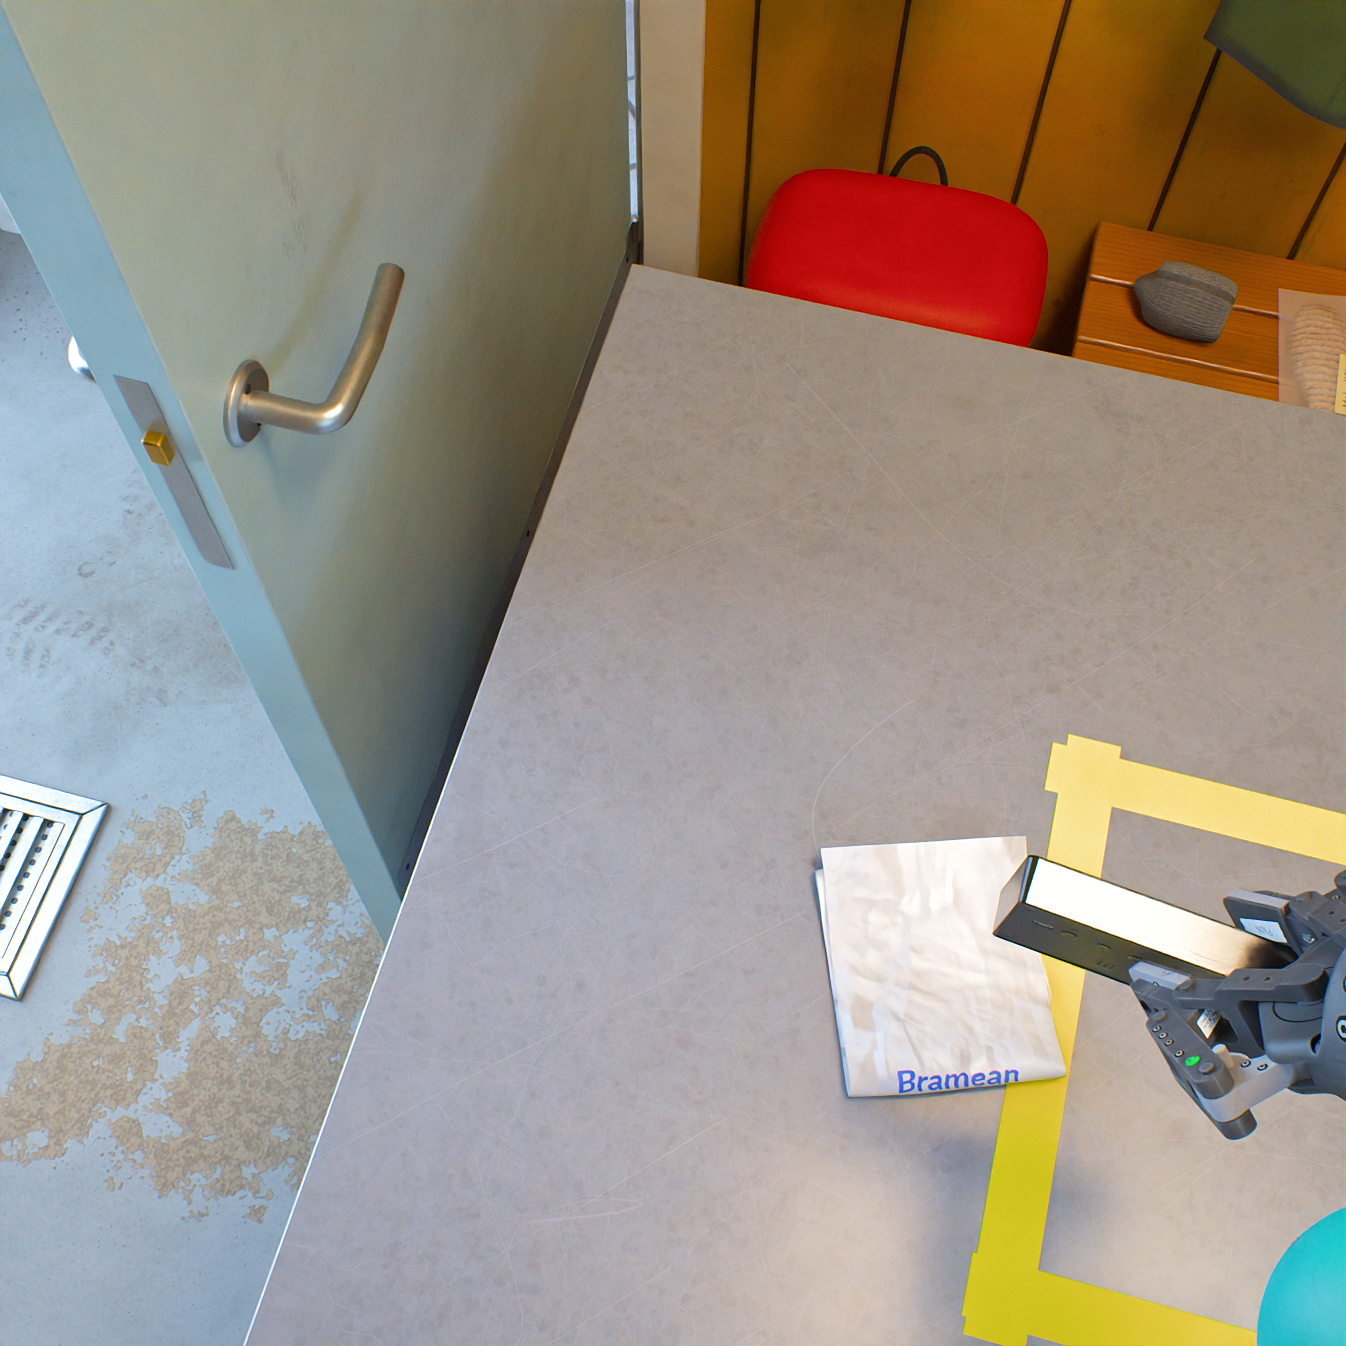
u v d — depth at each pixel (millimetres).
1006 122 1681
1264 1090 552
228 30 843
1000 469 1093
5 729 1975
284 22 905
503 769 996
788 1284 861
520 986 935
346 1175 888
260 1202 1724
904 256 1651
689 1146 894
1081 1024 923
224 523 1005
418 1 1098
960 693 1017
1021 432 1106
